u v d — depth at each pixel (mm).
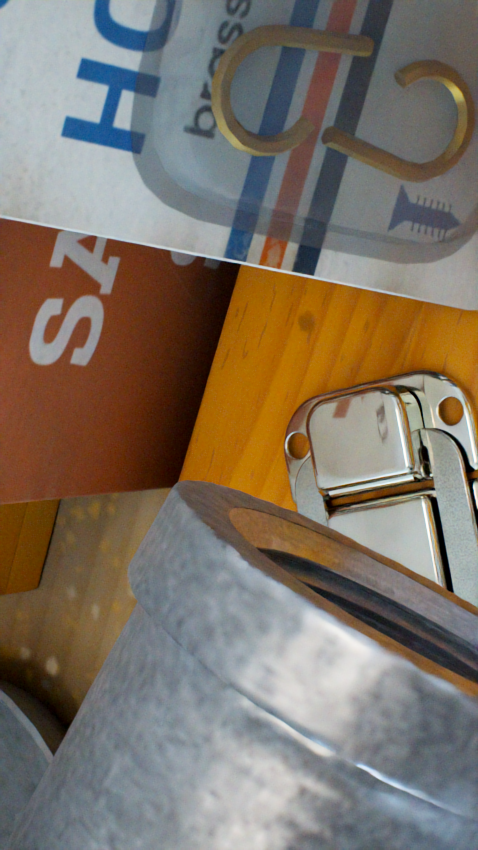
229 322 288
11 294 250
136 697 92
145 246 274
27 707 362
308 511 273
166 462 305
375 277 240
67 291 261
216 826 86
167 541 93
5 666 391
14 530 366
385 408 258
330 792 84
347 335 272
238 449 287
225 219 222
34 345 260
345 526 266
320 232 231
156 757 89
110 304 272
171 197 217
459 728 82
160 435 300
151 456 300
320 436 266
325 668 83
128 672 94
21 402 263
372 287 240
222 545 88
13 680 389
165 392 295
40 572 380
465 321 258
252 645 85
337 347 273
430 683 82
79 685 375
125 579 365
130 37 205
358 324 271
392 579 114
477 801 83
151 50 207
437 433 257
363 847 84
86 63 203
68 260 258
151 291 280
